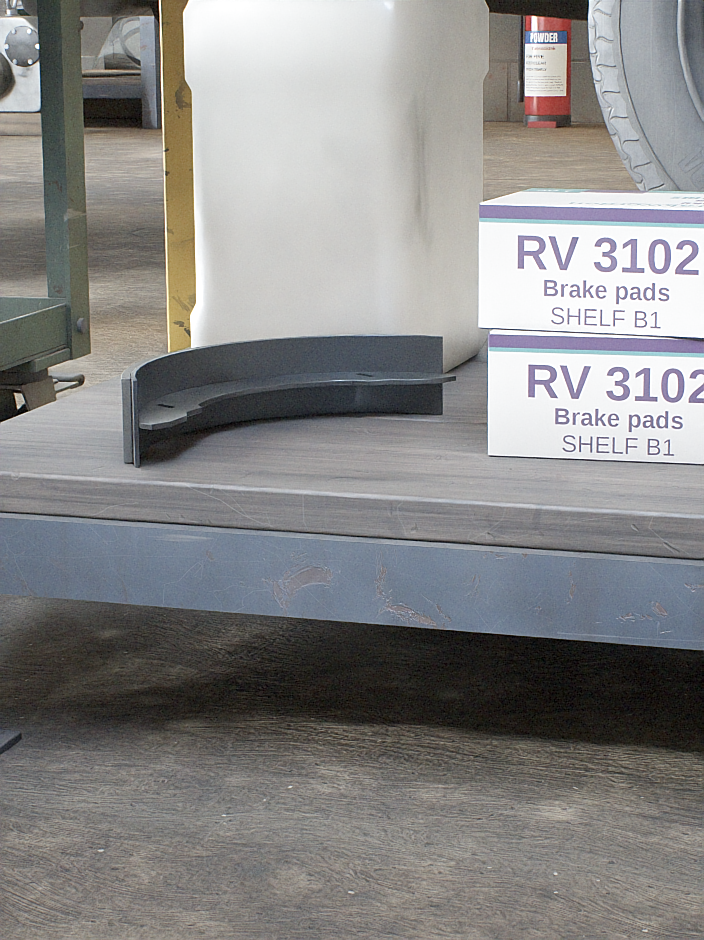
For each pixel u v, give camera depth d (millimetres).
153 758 1165
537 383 1125
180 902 978
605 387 1117
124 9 3782
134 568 1093
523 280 1124
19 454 1156
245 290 1318
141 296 3008
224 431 1213
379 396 1261
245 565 1074
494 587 1037
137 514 1096
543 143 6157
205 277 1327
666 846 1038
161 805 1097
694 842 1042
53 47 1604
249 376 1239
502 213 1121
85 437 1200
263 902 977
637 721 1218
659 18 2730
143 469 1116
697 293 1093
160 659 1341
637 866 1014
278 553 1068
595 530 1024
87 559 1100
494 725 1214
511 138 6393
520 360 1125
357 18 1261
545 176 4999
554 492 1056
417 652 1351
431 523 1049
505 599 1036
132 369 1147
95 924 955
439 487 1069
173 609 1452
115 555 1095
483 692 1272
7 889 994
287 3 1274
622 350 1111
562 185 4752
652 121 2759
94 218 4112
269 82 1285
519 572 1031
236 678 1302
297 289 1308
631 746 1177
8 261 3434
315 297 1306
